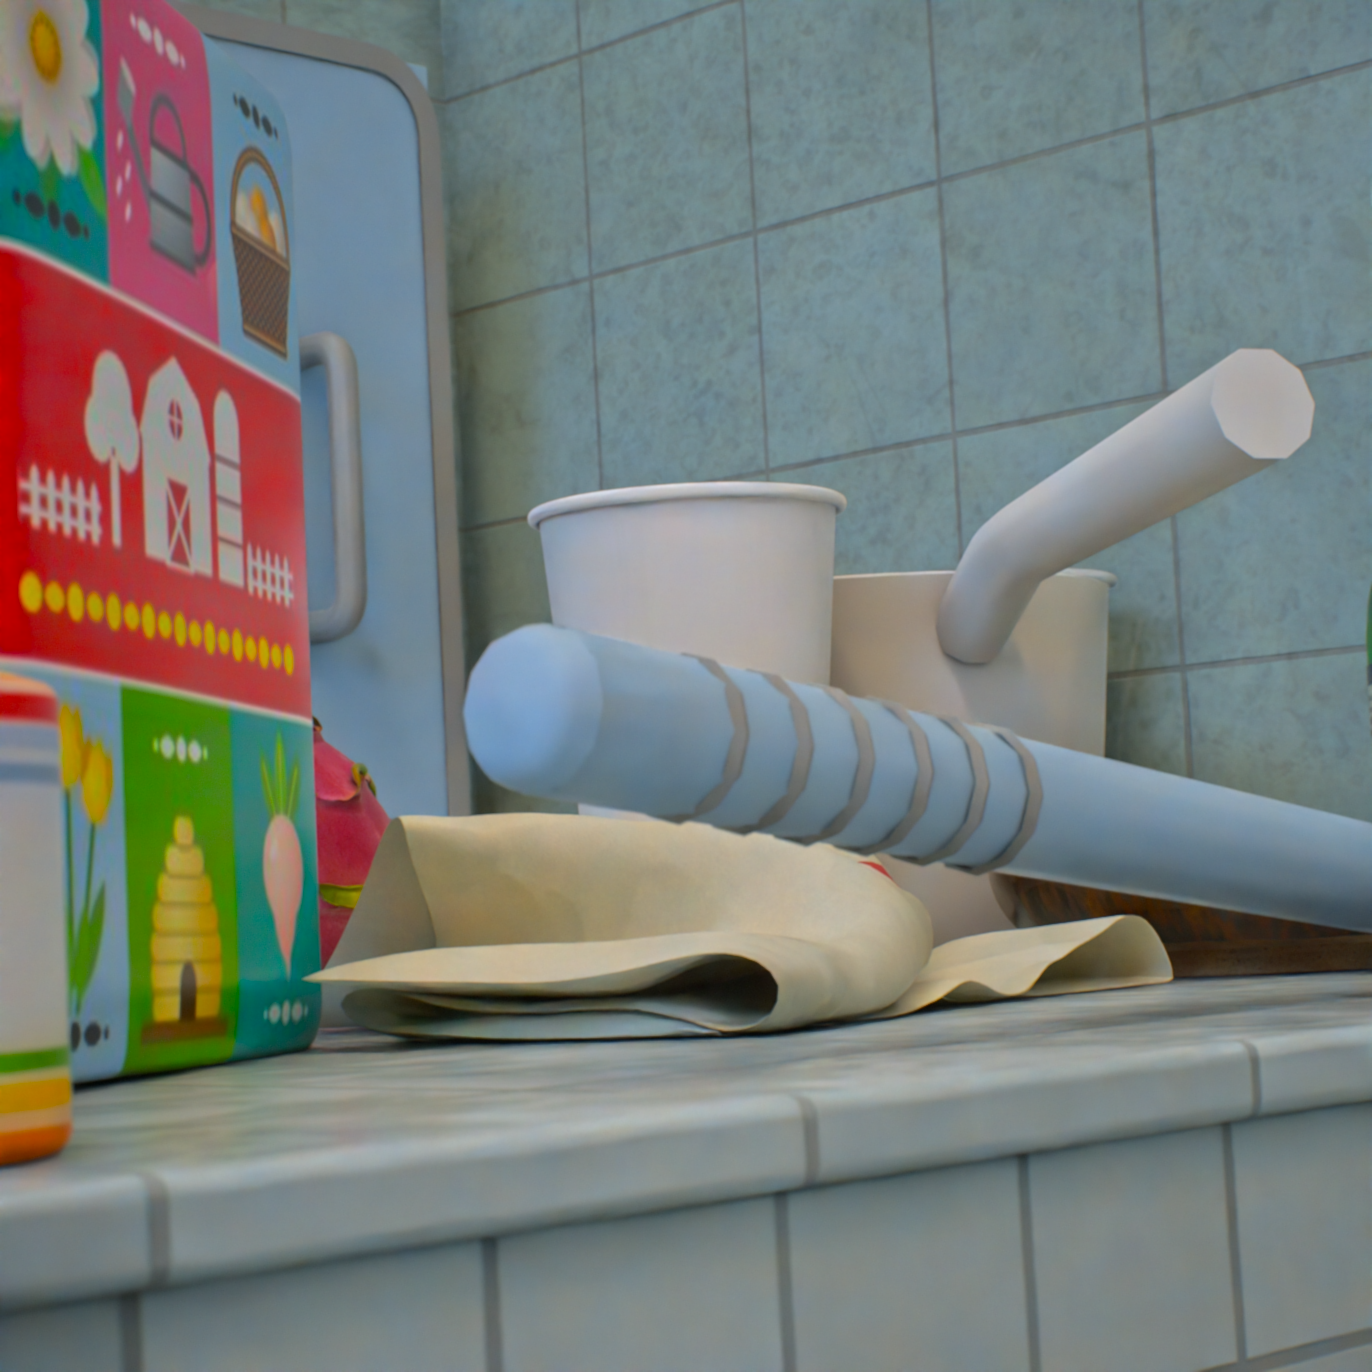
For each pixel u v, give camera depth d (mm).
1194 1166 458
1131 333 1112
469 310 1389
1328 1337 480
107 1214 310
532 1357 358
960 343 1172
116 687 503
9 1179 319
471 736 434
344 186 1238
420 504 1252
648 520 780
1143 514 758
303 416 1211
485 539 1378
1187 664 1091
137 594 515
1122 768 537
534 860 627
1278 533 1063
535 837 627
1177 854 541
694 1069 461
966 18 1173
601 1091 418
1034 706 878
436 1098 421
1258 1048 463
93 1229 309
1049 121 1142
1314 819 583
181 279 548
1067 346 1134
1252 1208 468
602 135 1325
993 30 1163
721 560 780
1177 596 1095
